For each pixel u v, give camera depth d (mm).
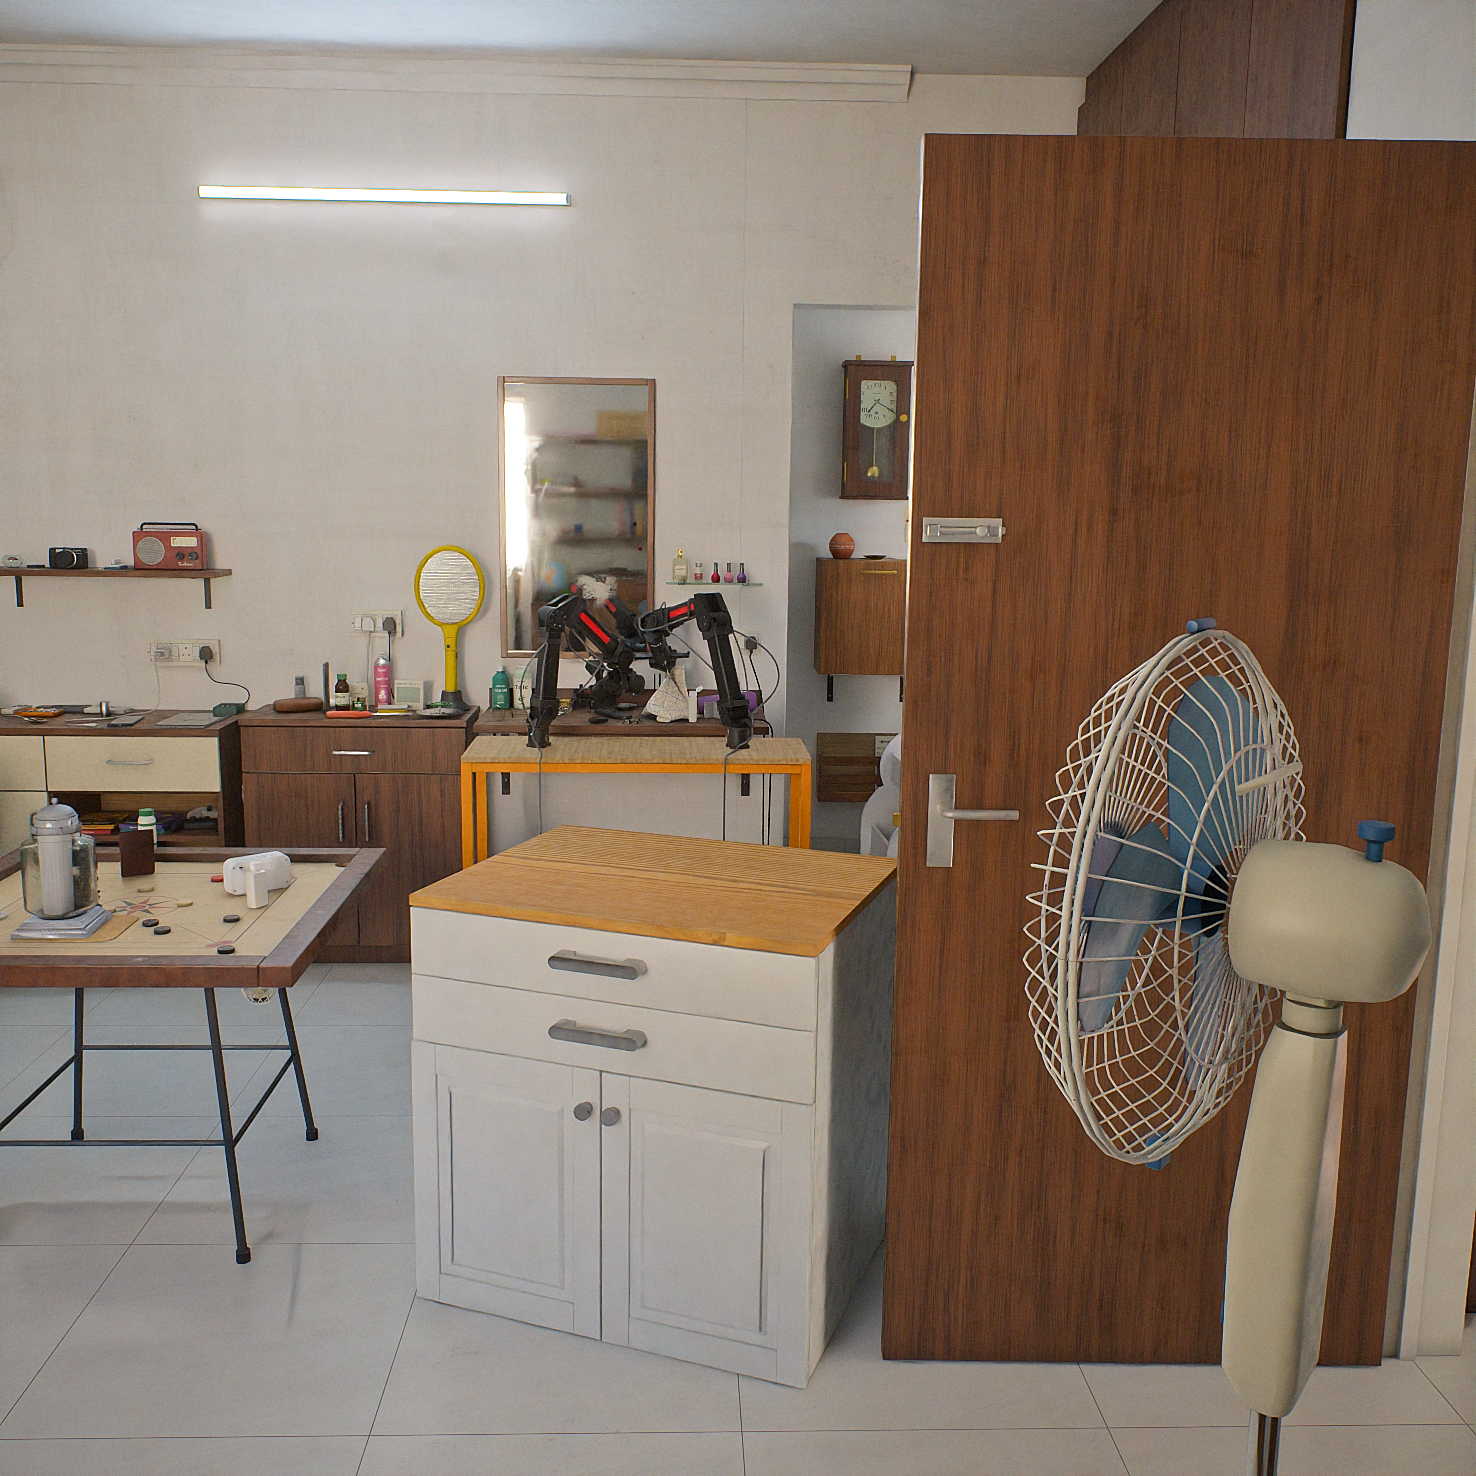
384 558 4651
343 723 4415
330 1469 2225
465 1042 2577
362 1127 3417
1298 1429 2352
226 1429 2316
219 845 4403
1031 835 2357
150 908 2968
